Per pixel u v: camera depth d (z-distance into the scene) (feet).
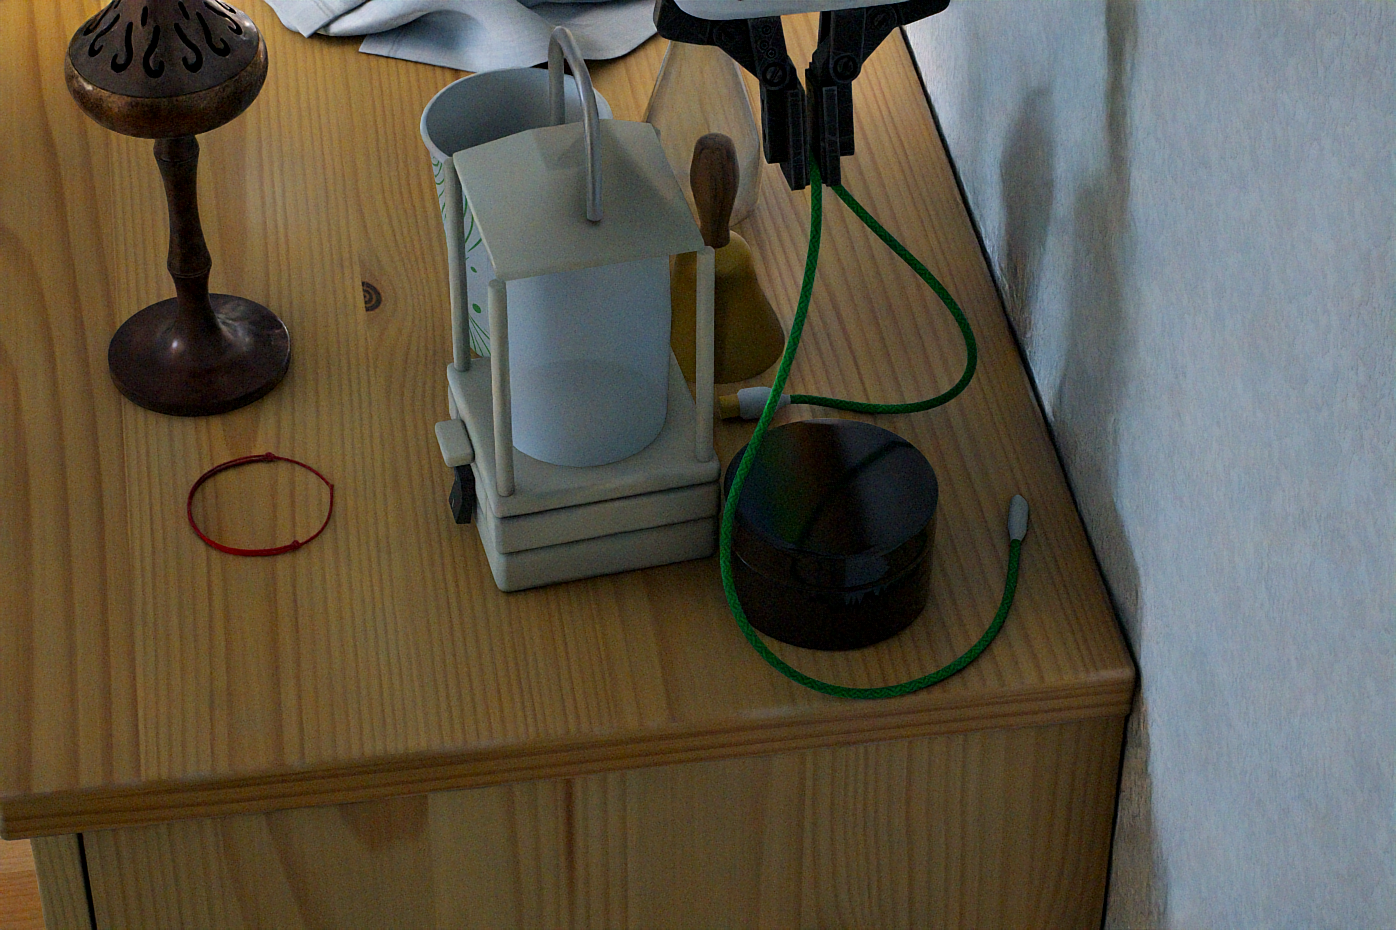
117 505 4.658
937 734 4.438
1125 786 4.589
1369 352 3.402
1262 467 3.808
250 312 4.942
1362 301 3.408
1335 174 3.452
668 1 4.157
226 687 4.393
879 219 5.158
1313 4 3.468
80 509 4.651
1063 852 4.671
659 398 4.480
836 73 4.203
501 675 4.412
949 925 4.730
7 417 4.797
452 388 4.611
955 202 5.191
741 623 4.351
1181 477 4.151
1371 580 3.468
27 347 4.916
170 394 4.802
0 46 5.497
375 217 5.155
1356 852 3.608
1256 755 3.947
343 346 4.921
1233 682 4.013
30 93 5.397
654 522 4.508
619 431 4.447
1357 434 3.465
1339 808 3.651
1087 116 4.431
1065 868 4.693
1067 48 4.500
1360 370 3.436
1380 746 3.492
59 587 4.534
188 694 4.383
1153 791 4.441
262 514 4.645
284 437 4.768
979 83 5.050
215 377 4.827
